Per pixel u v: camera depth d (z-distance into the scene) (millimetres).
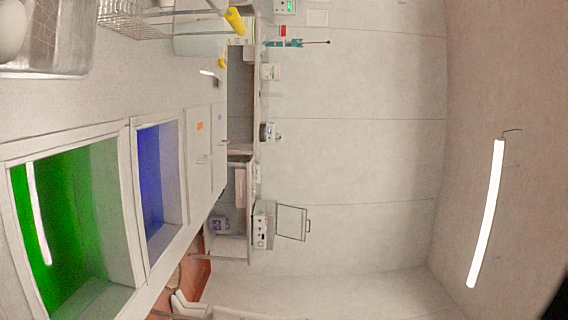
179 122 762
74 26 287
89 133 365
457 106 3657
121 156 457
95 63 383
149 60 576
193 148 875
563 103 1615
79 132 341
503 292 2033
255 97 3302
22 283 193
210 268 4258
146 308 491
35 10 242
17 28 182
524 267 1824
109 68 424
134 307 443
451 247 3411
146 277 509
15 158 220
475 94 3189
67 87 319
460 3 3413
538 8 1866
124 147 469
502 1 2460
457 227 3353
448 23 3821
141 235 511
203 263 4206
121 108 467
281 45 3709
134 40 505
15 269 192
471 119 3279
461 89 3546
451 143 3794
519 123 2287
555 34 1669
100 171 452
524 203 2065
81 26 287
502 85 2603
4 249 183
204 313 2774
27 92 244
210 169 1090
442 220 3816
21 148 229
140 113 542
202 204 965
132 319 425
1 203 190
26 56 236
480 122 3063
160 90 641
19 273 193
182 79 792
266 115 4013
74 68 284
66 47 288
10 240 192
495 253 2385
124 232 455
